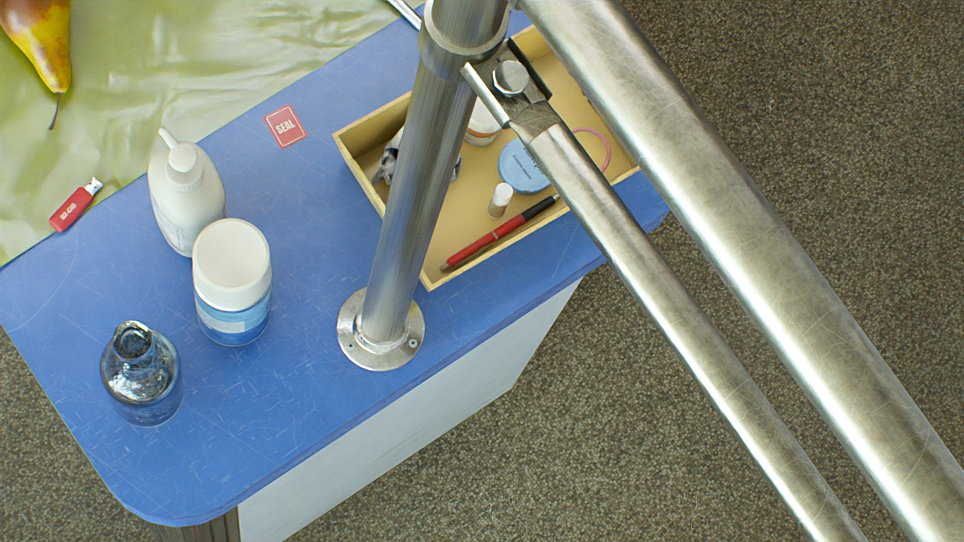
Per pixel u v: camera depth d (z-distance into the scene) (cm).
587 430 269.1
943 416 275.6
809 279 86.0
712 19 287.0
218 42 179.9
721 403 100.7
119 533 258.0
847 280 279.1
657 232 277.5
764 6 288.5
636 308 274.4
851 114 285.8
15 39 173.6
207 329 169.9
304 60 180.4
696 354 100.8
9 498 257.4
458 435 266.9
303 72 180.1
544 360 270.9
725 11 287.6
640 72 87.4
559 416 269.2
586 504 266.5
